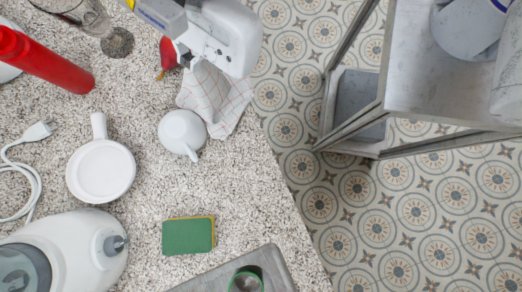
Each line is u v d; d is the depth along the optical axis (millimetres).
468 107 588
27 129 565
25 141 573
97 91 588
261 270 673
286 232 544
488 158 1464
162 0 267
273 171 562
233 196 555
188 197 555
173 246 510
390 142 1478
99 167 556
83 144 572
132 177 513
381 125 1237
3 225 549
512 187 1442
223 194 555
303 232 544
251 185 558
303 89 1524
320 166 1460
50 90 589
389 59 606
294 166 1460
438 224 1415
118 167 557
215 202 553
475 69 600
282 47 1561
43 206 554
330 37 1569
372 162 1462
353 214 1423
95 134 532
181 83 591
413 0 625
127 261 538
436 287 1373
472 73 599
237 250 539
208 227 515
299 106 1510
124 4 282
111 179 553
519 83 373
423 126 1490
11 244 396
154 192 557
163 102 585
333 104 1356
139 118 580
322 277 532
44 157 568
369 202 1431
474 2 528
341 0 1602
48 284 389
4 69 556
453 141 820
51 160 567
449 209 1426
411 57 606
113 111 582
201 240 512
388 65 604
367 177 1451
